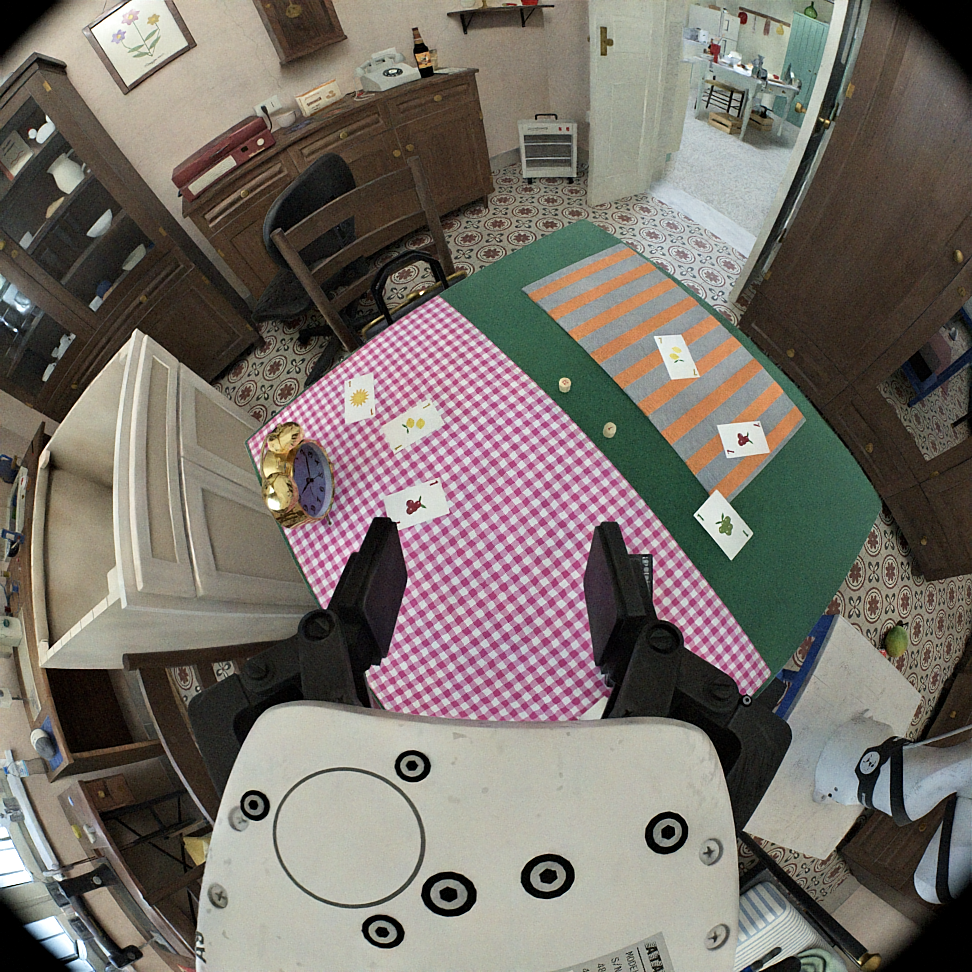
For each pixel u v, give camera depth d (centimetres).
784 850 59.1
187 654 45.6
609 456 47.1
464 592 44.3
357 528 48.8
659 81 99.7
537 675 39.9
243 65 64.9
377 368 56.8
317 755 5.2
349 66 92.9
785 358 109.4
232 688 7.4
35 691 45.3
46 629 42.6
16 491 72.9
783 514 40.6
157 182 85.6
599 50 78.3
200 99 67.0
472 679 40.8
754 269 119.4
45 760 36.8
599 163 141.3
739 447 44.0
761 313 107.9
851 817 22.6
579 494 46.0
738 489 42.5
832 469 40.7
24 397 73.6
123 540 41.7
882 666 32.6
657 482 45.0
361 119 97.3
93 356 95.7
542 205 174.4
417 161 60.1
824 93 31.0
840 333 78.8
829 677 35.5
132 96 42.7
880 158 27.5
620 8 56.3
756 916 27.1
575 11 82.2
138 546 43.0
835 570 36.3
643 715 6.4
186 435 68.4
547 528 45.3
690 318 51.7
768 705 68.9
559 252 60.2
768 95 228.1
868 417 83.5
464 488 48.5
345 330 87.9
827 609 92.2
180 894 44.2
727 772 5.4
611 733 5.6
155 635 56.5
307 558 48.5
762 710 6.3
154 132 65.0
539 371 52.4
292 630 108.2
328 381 57.6
